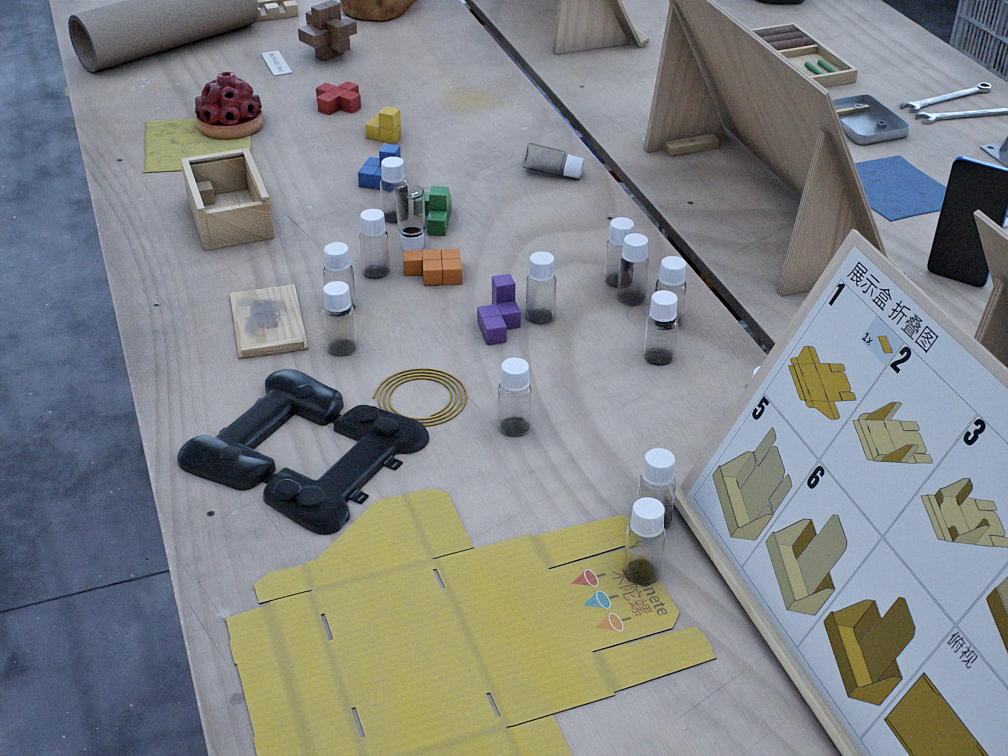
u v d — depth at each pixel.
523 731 1.056
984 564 0.967
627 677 1.100
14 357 2.769
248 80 2.030
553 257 1.473
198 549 1.220
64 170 3.418
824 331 1.150
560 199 1.741
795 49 2.089
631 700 1.084
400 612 1.157
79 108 1.950
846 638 1.065
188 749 1.983
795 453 1.152
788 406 1.170
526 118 1.930
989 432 0.985
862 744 1.031
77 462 2.503
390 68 2.067
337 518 1.241
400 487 1.290
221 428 1.360
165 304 1.541
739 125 1.814
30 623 2.181
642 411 1.386
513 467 1.314
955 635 0.977
